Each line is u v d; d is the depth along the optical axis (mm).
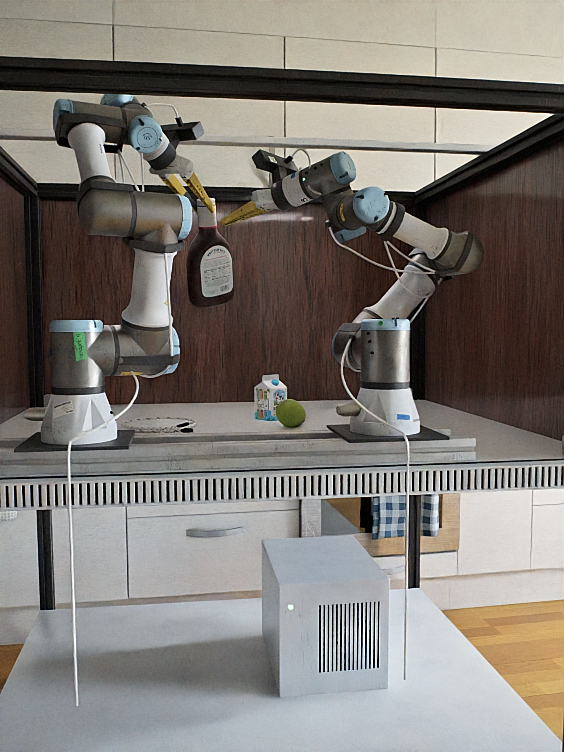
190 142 1580
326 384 2224
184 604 2144
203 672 1721
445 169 2722
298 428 1627
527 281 1562
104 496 1108
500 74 2732
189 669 1736
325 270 2194
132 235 1132
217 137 1575
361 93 1144
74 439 1105
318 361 2214
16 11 2400
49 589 2099
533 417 1545
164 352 1229
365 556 1771
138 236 1140
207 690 1635
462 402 1934
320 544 1871
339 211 1311
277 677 1634
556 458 1249
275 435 1295
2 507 1084
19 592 2299
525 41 2742
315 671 1609
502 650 2319
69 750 1400
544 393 1497
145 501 1119
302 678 1606
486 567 2600
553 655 2279
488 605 2682
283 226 2164
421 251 1394
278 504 2436
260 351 2185
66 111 1170
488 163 1658
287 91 1126
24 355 1995
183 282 2133
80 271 2087
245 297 2165
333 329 2213
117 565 2351
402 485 1176
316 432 1307
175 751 1398
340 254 2197
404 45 2661
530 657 2267
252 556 2433
